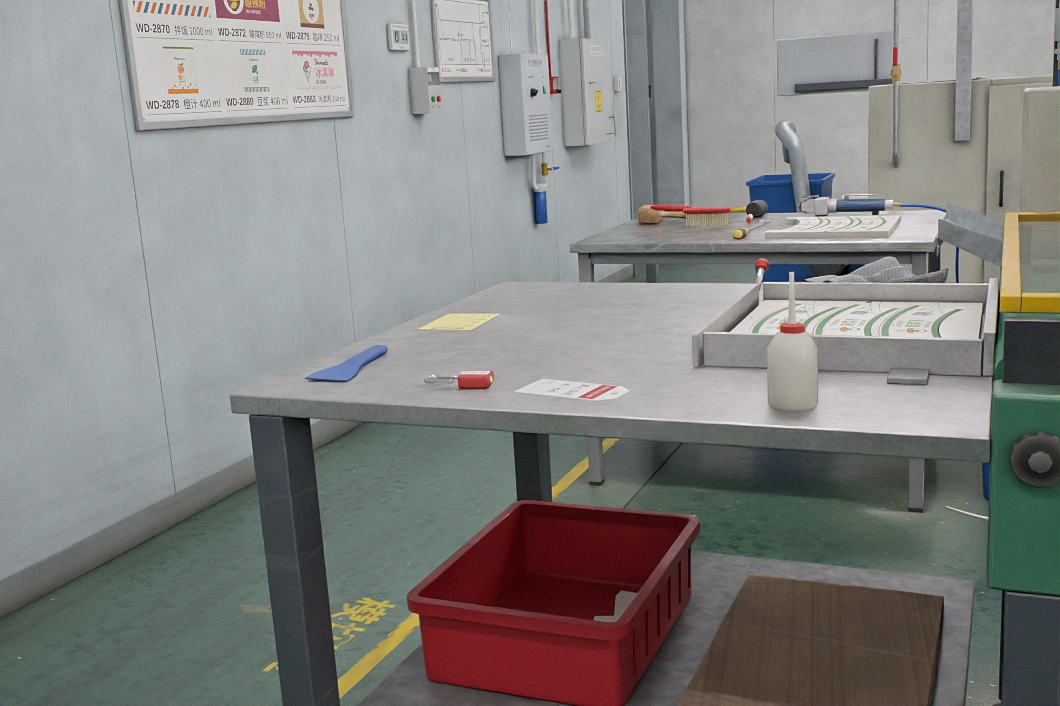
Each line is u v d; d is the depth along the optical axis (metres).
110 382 3.337
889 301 1.911
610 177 7.461
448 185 5.310
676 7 8.809
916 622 1.949
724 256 3.402
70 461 3.202
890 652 1.852
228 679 2.592
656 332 1.868
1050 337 1.221
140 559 3.343
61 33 3.127
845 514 3.353
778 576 2.258
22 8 3.002
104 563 3.329
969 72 4.668
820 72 5.962
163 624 2.898
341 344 4.493
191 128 3.634
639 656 1.874
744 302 1.877
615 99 7.510
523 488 2.519
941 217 3.649
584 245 3.543
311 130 4.258
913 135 4.854
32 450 3.075
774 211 5.748
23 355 3.038
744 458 3.919
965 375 1.479
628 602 2.163
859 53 5.865
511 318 2.067
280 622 1.684
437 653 1.904
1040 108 2.015
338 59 4.399
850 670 1.802
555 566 2.307
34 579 3.091
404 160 4.918
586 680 1.798
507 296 2.306
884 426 1.284
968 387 1.423
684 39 9.039
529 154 5.871
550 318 2.044
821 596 2.070
